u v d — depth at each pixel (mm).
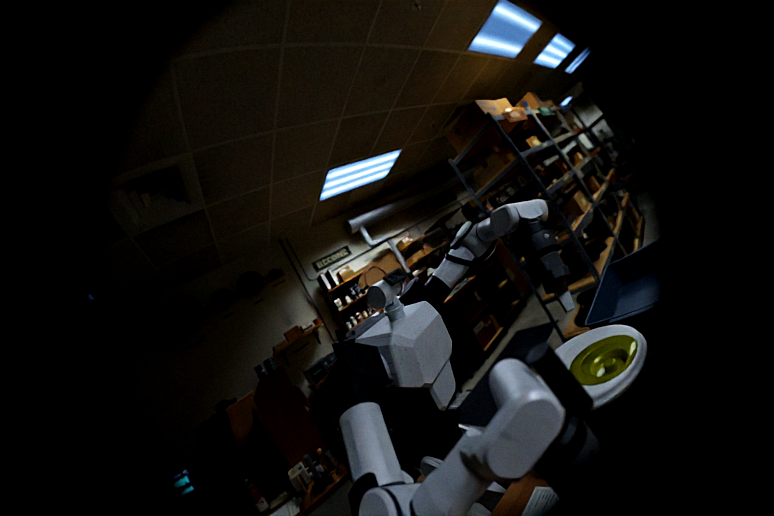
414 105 2616
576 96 6479
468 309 3468
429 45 1957
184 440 2255
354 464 419
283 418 1619
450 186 4965
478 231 859
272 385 1667
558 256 556
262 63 1331
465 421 2345
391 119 2599
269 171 2167
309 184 2724
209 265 2826
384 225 4243
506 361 363
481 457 273
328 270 3286
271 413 1602
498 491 602
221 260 2907
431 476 332
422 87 2416
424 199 4846
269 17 1128
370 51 1700
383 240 3871
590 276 1969
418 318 711
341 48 1550
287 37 1283
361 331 778
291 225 3270
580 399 278
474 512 1368
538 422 254
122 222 1544
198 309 2622
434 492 310
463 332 3438
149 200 1606
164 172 1610
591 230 2543
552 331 2737
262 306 3061
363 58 1722
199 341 2654
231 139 1643
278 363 2905
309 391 2924
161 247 2044
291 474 1376
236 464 1845
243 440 1929
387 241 3954
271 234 3151
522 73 3353
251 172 2036
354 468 415
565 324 2665
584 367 463
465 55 2326
